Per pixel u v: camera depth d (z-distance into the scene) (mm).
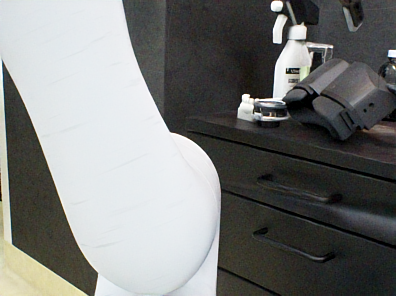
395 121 898
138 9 955
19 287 1461
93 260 334
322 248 709
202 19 972
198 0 955
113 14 307
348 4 627
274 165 744
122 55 308
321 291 721
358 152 665
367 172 645
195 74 989
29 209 1380
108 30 304
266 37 1109
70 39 298
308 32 1191
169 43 929
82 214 323
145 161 312
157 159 313
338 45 1145
